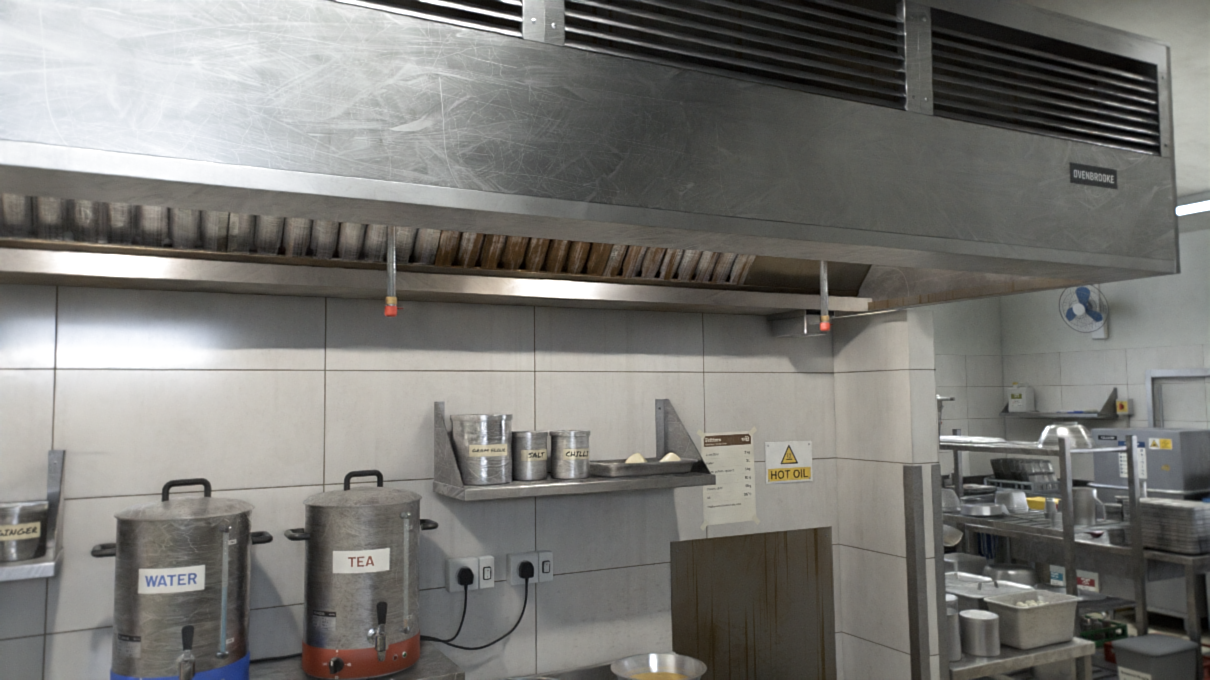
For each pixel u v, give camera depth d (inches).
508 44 53.00
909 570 111.44
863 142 65.66
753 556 116.00
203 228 80.64
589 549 105.34
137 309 85.19
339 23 48.47
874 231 65.63
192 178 44.61
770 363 119.42
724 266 106.51
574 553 104.42
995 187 71.93
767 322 119.64
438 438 95.99
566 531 104.13
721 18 60.55
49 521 80.85
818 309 111.75
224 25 45.77
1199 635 182.05
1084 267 77.80
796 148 62.70
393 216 52.94
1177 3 116.79
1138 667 174.91
